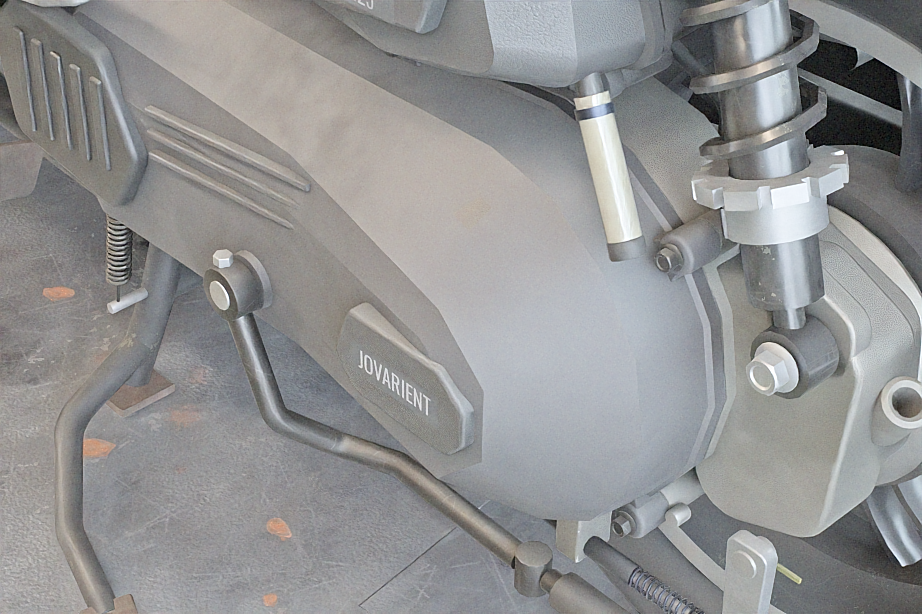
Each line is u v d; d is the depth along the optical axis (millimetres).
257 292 828
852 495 735
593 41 645
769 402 723
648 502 784
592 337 695
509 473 733
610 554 827
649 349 698
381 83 763
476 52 650
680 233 690
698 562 908
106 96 861
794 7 715
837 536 891
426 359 716
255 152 797
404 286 721
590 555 833
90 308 1258
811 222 649
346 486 1117
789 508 740
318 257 777
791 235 648
